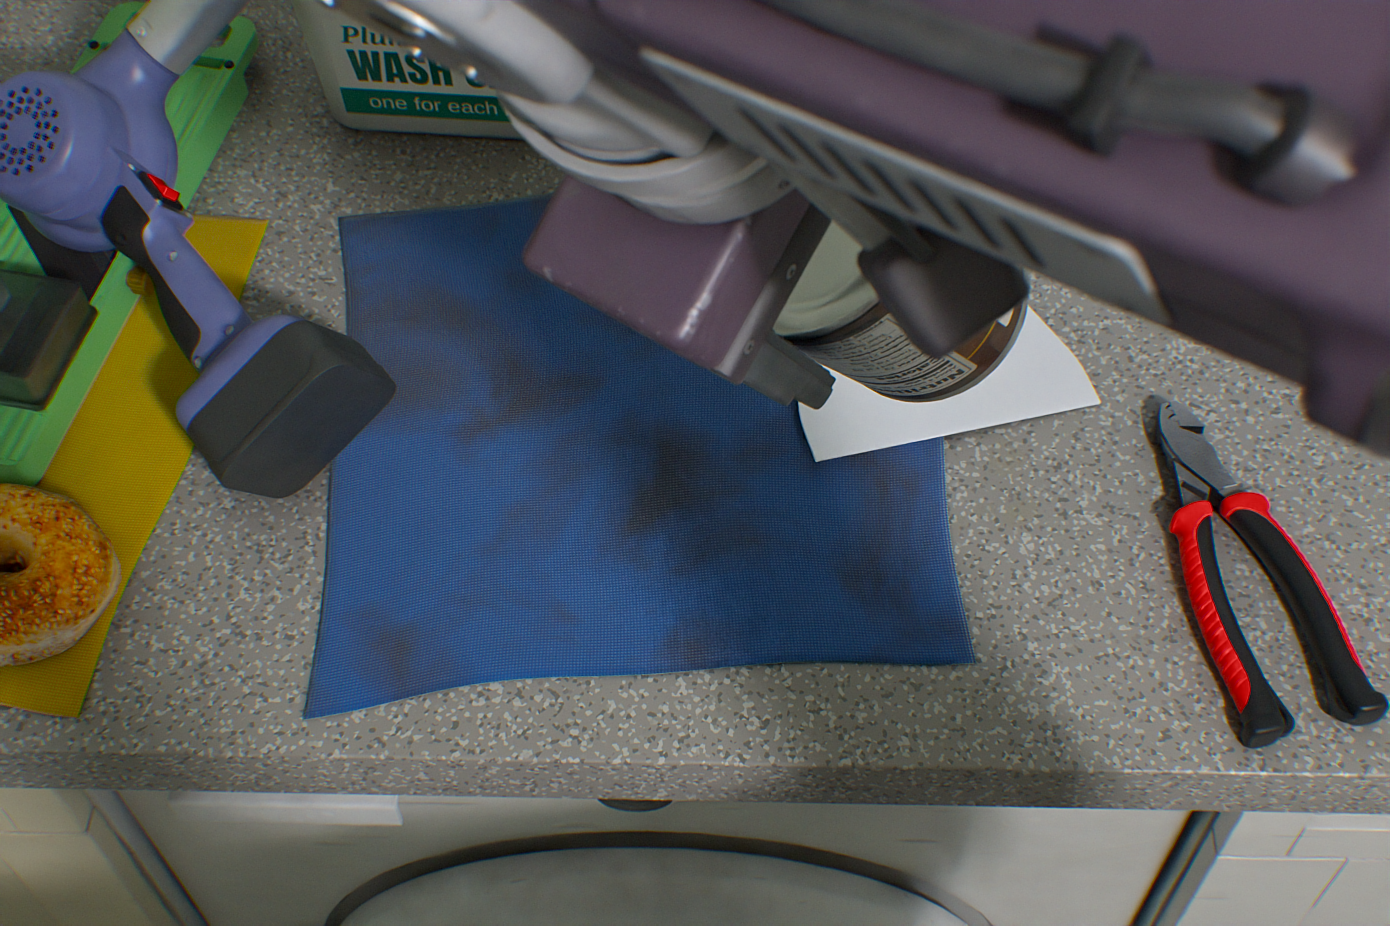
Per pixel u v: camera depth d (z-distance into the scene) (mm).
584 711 772
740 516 830
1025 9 207
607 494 838
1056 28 205
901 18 204
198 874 1064
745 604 802
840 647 788
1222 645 770
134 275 888
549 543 822
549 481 843
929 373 572
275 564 818
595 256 393
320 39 921
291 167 968
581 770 766
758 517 829
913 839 992
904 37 205
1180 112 190
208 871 1059
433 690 777
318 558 820
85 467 850
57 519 792
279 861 1043
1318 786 760
